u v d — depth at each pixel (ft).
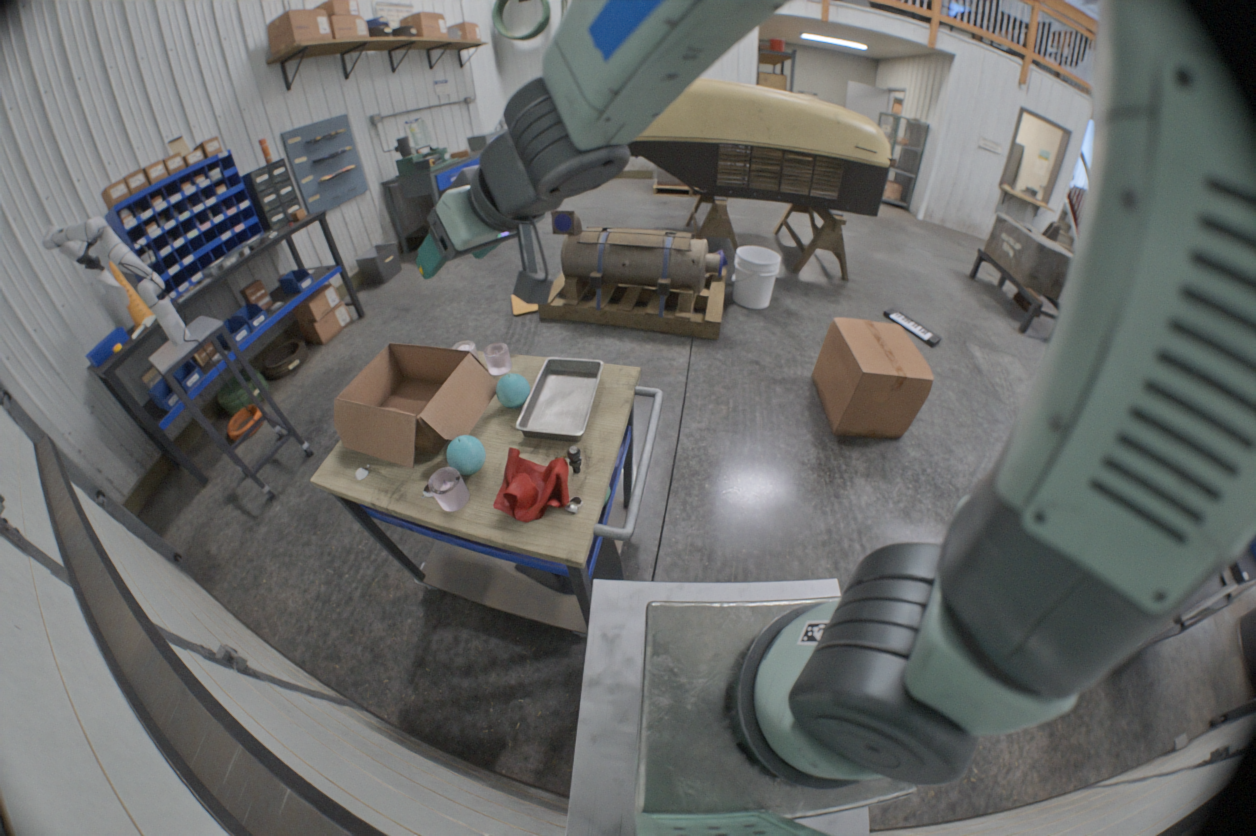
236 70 4.950
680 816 0.692
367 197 10.699
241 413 6.855
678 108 7.488
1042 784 1.659
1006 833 1.069
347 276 8.716
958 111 10.566
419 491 2.473
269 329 8.444
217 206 5.503
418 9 9.285
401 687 3.532
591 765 1.364
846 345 5.238
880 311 8.295
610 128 0.605
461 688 3.561
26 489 1.009
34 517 0.903
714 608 1.129
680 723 0.899
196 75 4.104
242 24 4.384
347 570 4.553
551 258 10.990
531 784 2.838
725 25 0.349
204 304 6.420
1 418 1.234
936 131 12.028
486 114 15.552
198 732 0.653
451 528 2.272
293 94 6.755
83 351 3.745
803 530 4.611
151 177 3.794
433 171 10.493
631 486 4.234
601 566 4.057
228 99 5.141
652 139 8.150
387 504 2.407
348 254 10.623
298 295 7.392
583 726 1.492
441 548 4.295
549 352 7.607
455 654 3.829
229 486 5.645
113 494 4.596
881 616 0.536
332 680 3.510
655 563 4.581
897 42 10.772
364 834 0.595
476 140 13.002
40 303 2.657
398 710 3.346
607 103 0.512
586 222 13.257
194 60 3.862
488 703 3.454
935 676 0.337
